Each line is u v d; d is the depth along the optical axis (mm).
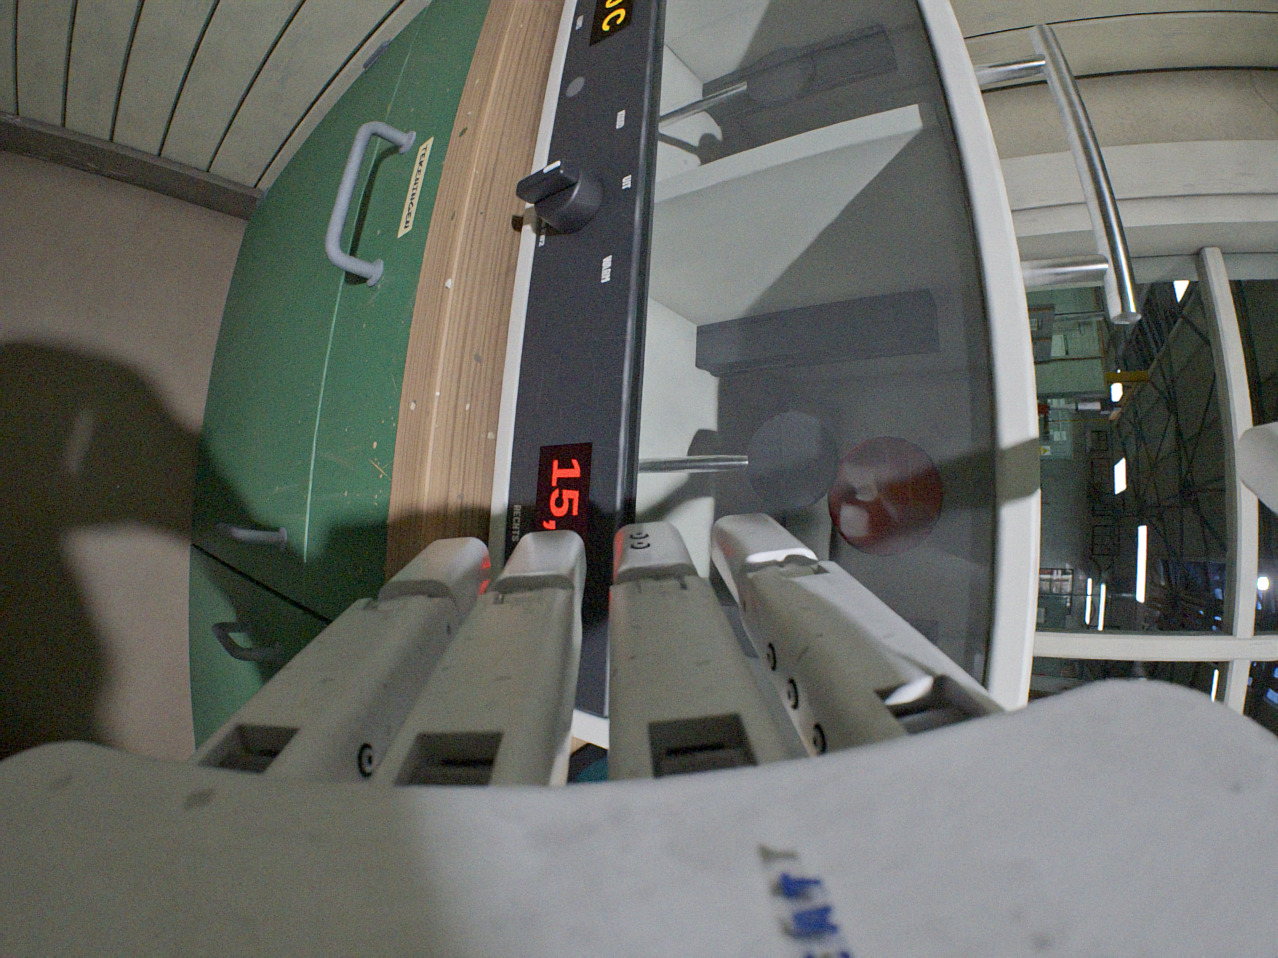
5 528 523
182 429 785
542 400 237
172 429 770
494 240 262
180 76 470
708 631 61
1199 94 347
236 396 583
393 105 392
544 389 237
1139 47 353
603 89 242
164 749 710
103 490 669
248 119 593
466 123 264
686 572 89
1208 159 344
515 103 268
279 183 657
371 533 293
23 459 551
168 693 734
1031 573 121
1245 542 365
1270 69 272
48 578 581
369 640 63
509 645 61
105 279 648
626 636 62
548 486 228
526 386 245
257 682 432
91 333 639
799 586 71
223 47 447
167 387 759
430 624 74
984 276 134
